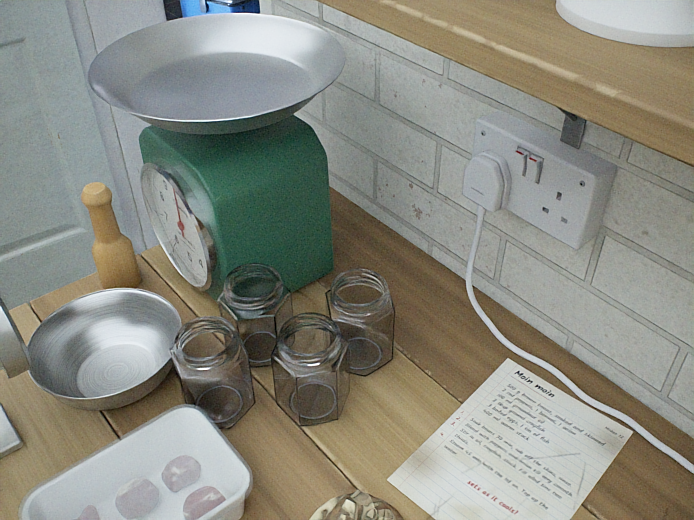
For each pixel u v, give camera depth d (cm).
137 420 71.2
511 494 64.3
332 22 87.6
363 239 94.1
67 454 68.1
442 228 87.5
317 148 77.2
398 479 65.4
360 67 86.9
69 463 67.3
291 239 80.3
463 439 69.0
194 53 81.3
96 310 78.8
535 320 80.9
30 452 68.3
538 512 62.9
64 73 172.2
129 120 195.2
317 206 80.5
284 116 68.2
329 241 84.7
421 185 87.2
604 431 69.5
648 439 68.4
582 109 37.3
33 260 195.1
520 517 62.5
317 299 85.0
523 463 66.9
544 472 66.1
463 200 82.1
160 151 76.5
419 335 80.2
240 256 76.4
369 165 94.4
